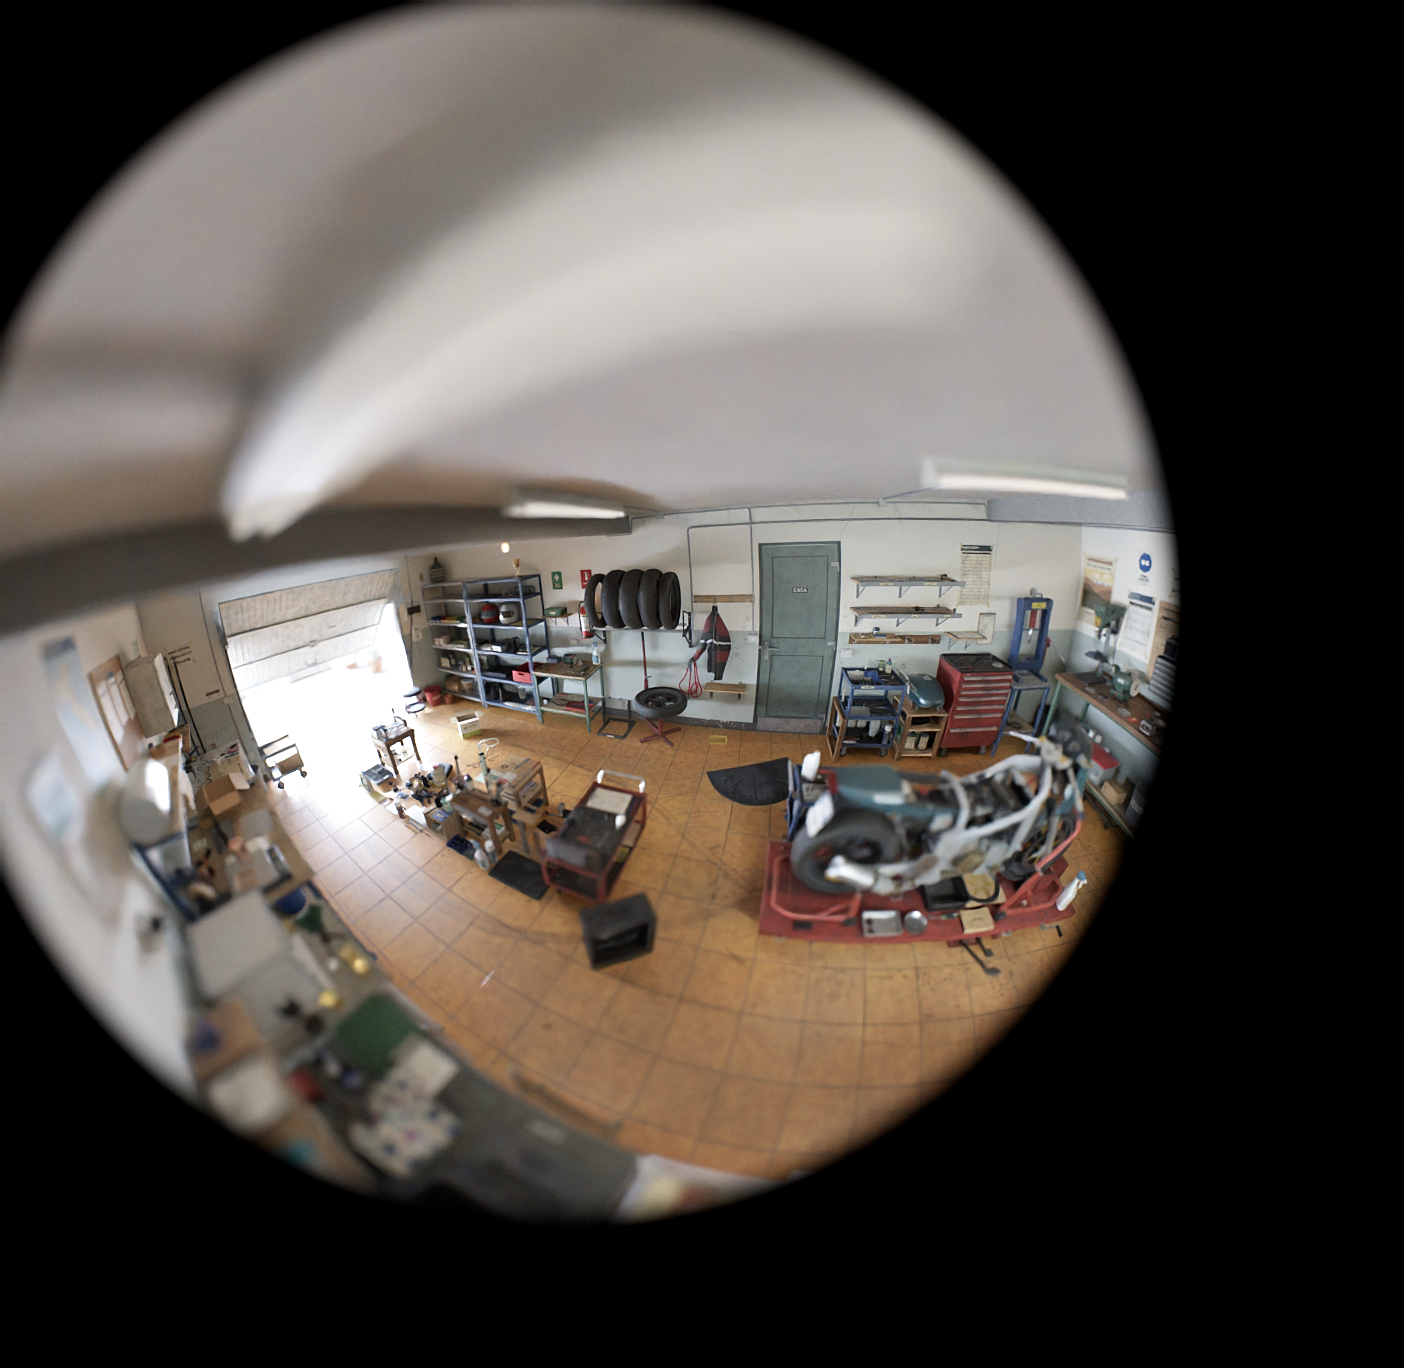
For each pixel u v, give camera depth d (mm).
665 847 2104
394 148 73
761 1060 533
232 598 2787
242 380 225
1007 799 606
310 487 464
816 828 1188
